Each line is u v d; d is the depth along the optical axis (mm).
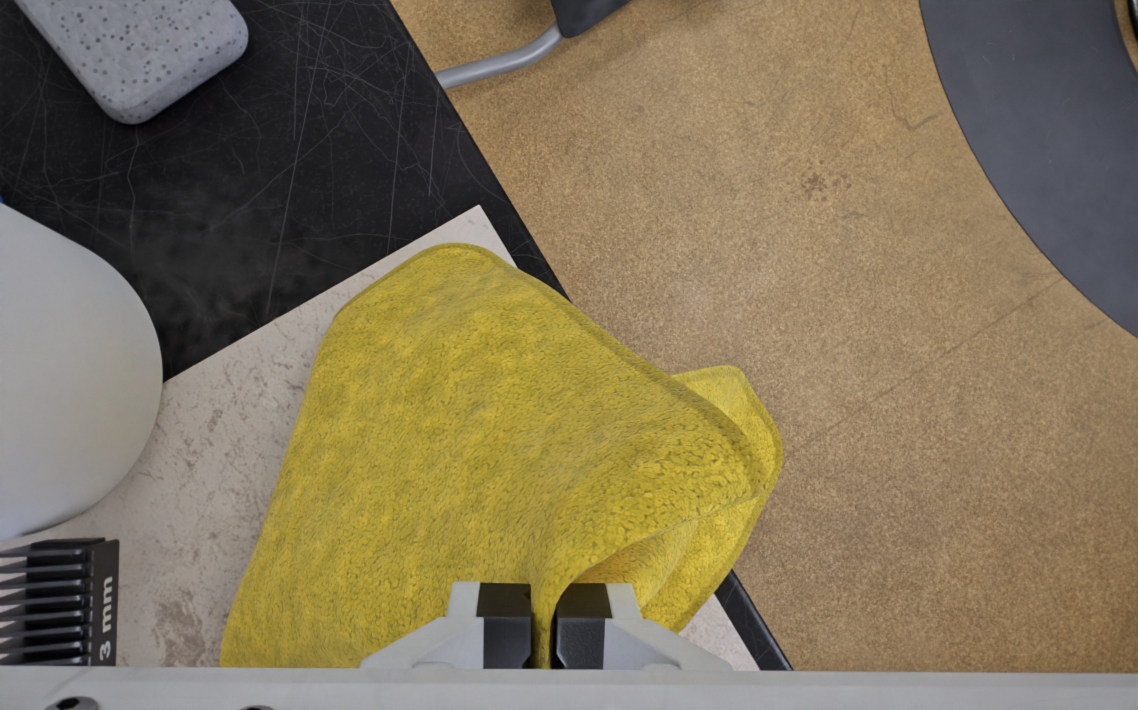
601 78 1212
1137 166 1275
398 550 204
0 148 296
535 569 156
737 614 309
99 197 298
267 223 304
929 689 106
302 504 247
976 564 1205
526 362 229
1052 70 1274
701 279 1200
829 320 1215
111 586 280
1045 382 1241
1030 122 1263
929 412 1218
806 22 1253
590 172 1197
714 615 306
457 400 228
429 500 207
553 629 152
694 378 277
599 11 1111
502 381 226
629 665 137
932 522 1204
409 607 190
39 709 96
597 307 1181
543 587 148
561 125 1199
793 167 1230
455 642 134
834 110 1245
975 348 1234
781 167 1228
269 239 303
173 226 300
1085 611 1216
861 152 1243
